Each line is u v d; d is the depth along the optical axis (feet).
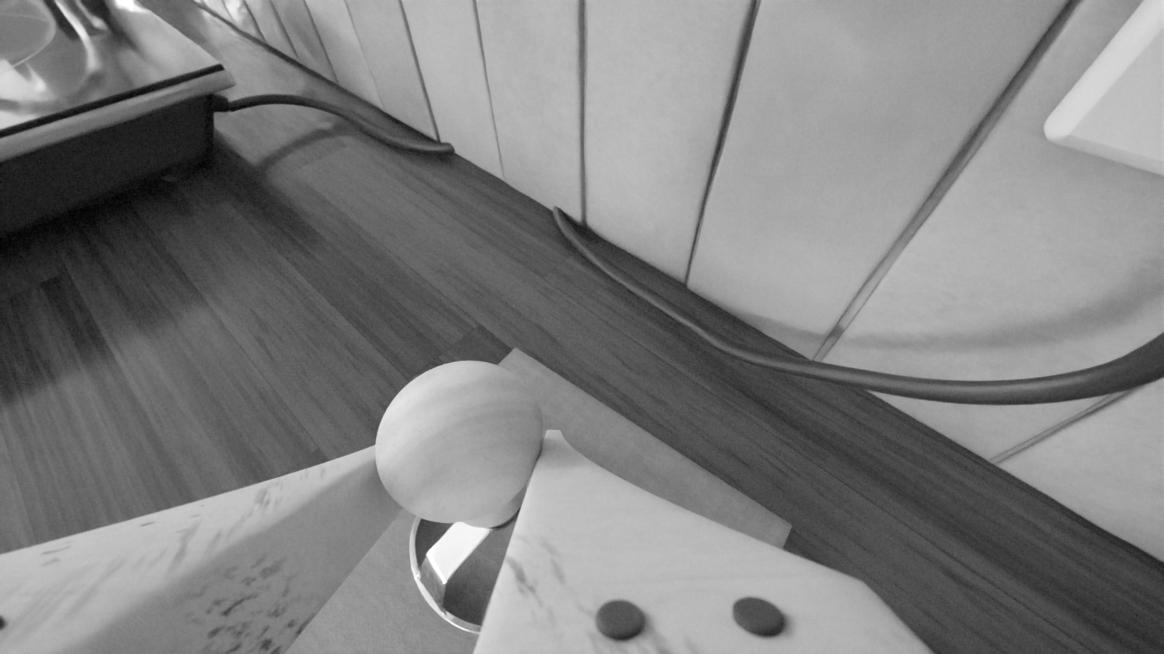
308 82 1.240
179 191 0.926
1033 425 0.484
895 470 0.550
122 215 0.877
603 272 0.754
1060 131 0.318
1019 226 0.391
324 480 0.260
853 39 0.392
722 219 0.602
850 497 0.531
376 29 0.908
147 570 0.167
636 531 0.185
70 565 0.172
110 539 0.193
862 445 0.571
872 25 0.378
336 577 0.251
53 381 0.640
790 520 0.515
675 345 0.671
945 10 0.344
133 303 0.733
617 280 0.735
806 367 0.556
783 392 0.620
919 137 0.400
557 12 0.583
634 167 0.656
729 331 0.687
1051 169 0.357
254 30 1.394
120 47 0.861
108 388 0.632
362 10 0.901
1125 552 0.492
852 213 0.480
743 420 0.594
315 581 0.232
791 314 0.616
